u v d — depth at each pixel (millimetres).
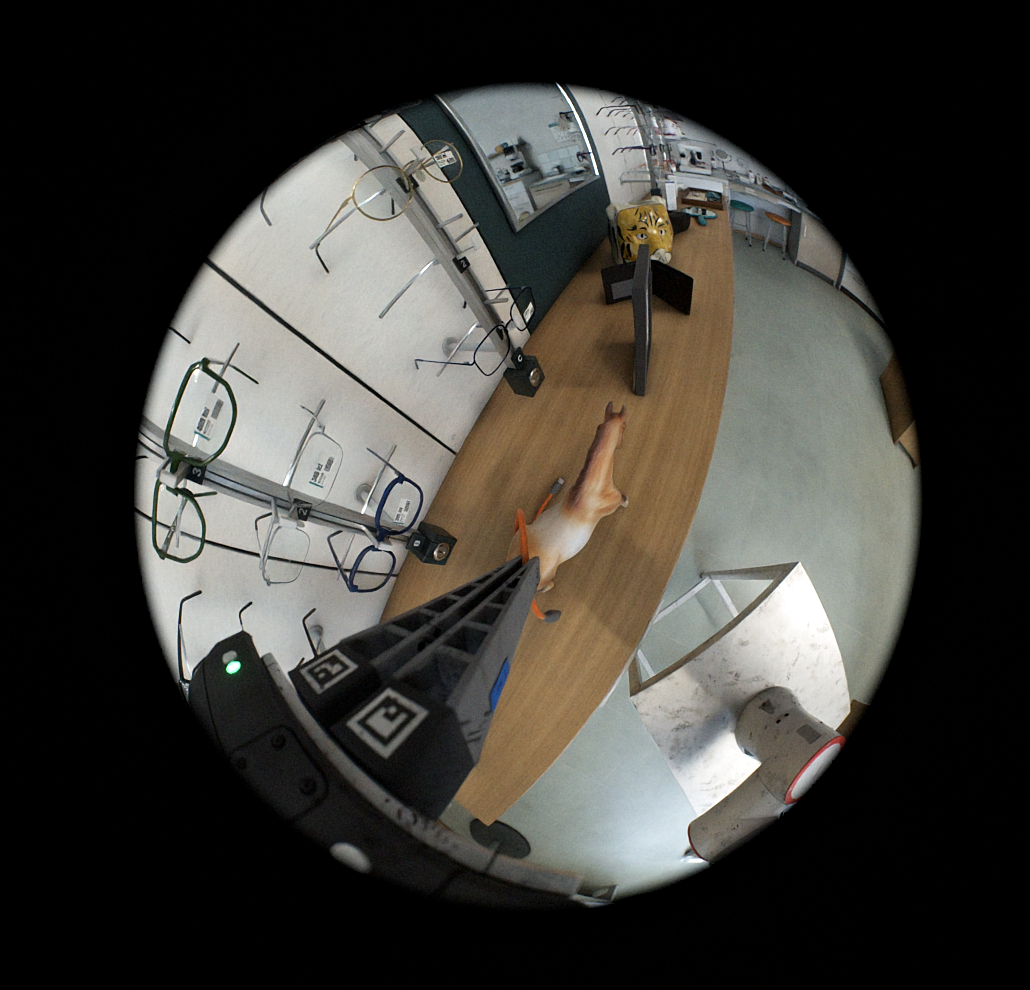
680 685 319
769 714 193
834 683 157
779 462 821
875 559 413
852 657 354
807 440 762
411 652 67
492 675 67
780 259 978
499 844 639
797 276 878
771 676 247
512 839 648
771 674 248
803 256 712
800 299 859
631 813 575
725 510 895
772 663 255
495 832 692
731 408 988
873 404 499
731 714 257
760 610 298
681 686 317
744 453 912
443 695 65
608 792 671
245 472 106
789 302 908
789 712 163
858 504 543
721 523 889
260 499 116
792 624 259
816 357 776
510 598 101
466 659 61
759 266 1071
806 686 198
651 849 400
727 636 312
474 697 53
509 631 89
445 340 327
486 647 67
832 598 536
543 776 805
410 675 54
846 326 613
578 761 787
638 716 779
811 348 798
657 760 663
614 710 827
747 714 233
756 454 884
